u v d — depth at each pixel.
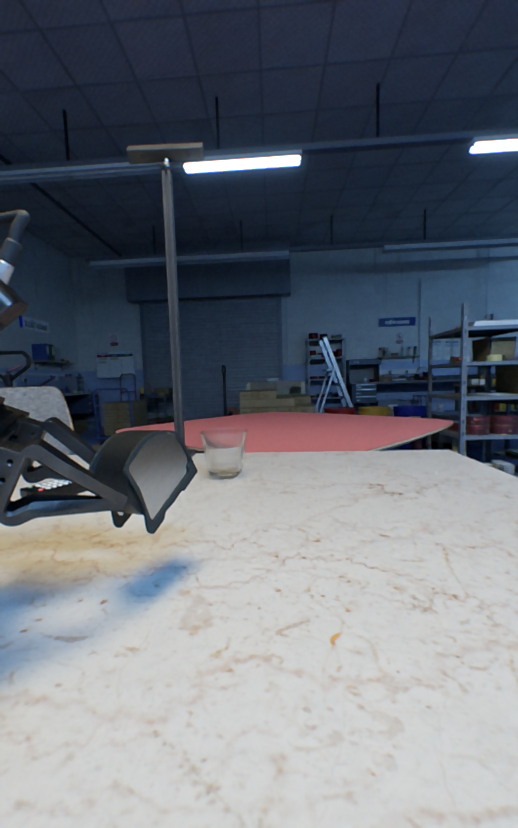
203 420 2.056
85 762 0.180
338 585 0.326
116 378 8.759
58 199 5.899
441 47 3.375
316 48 3.348
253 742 0.187
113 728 0.197
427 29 3.196
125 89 3.748
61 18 3.002
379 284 8.161
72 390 8.007
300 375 8.470
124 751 0.184
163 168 0.843
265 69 3.549
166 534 0.448
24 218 0.245
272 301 8.268
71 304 8.528
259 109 4.076
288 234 7.606
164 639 0.264
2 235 6.374
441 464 0.757
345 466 0.765
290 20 3.080
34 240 7.240
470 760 0.175
